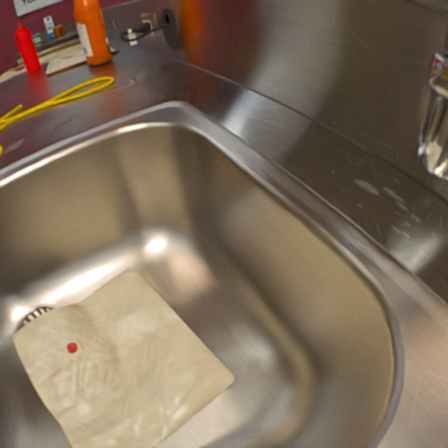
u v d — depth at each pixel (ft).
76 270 1.223
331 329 0.685
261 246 0.869
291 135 0.897
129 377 0.947
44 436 0.747
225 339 1.048
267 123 0.962
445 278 0.494
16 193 0.889
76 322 1.045
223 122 0.982
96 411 0.840
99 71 1.779
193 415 0.851
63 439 0.753
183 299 1.182
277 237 0.759
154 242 1.358
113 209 1.192
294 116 0.998
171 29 1.543
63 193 1.010
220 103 1.111
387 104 0.682
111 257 1.290
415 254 0.543
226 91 1.210
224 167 0.865
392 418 0.329
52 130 1.096
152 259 1.326
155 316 1.109
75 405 0.833
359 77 0.714
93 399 0.866
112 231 1.257
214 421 0.832
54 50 5.841
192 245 1.334
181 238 1.356
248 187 0.785
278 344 0.975
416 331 0.422
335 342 0.671
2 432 0.679
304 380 0.844
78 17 1.637
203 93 1.208
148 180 1.183
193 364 0.955
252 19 0.947
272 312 0.993
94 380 0.903
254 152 0.811
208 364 0.961
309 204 0.656
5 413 0.755
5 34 5.775
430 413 0.320
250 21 0.963
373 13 0.555
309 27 0.757
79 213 1.104
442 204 0.646
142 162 1.116
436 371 0.366
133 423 0.820
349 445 0.352
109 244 1.275
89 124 1.082
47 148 0.952
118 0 7.145
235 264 1.135
